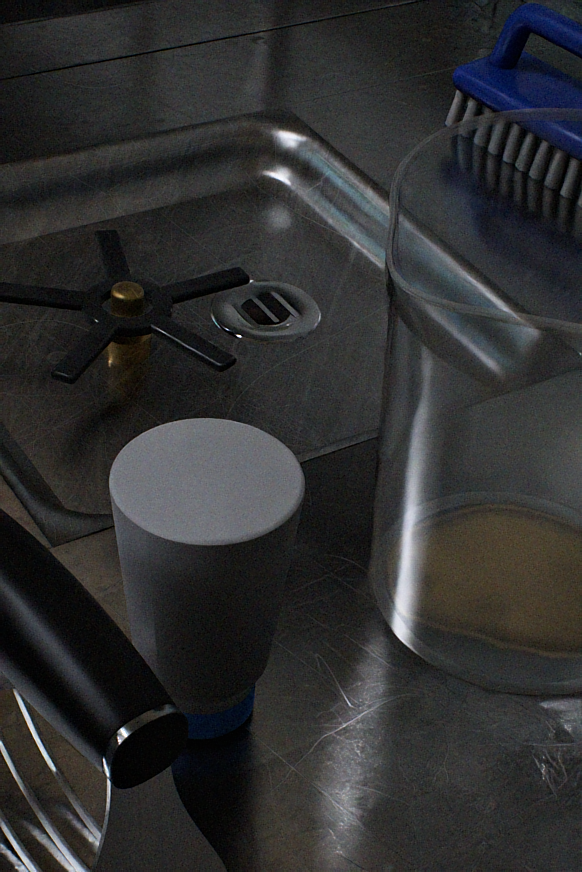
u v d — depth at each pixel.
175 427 0.514
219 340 0.791
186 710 0.541
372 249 0.857
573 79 0.897
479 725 0.573
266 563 0.491
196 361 0.775
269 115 0.912
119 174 0.872
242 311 0.810
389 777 0.551
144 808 0.418
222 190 0.901
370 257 0.855
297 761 0.552
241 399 0.756
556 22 0.858
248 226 0.875
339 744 0.560
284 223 0.881
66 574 0.423
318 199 0.891
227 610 0.498
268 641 0.530
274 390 0.763
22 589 0.415
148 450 0.504
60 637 0.405
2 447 0.674
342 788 0.545
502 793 0.550
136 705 0.395
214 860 0.454
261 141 0.908
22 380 0.751
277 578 0.504
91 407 0.740
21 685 0.413
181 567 0.482
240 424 0.518
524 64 0.906
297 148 0.901
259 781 0.544
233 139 0.903
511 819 0.542
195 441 0.509
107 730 0.392
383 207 0.852
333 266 0.852
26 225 0.848
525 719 0.577
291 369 0.778
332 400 0.762
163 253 0.846
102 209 0.869
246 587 0.493
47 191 0.852
